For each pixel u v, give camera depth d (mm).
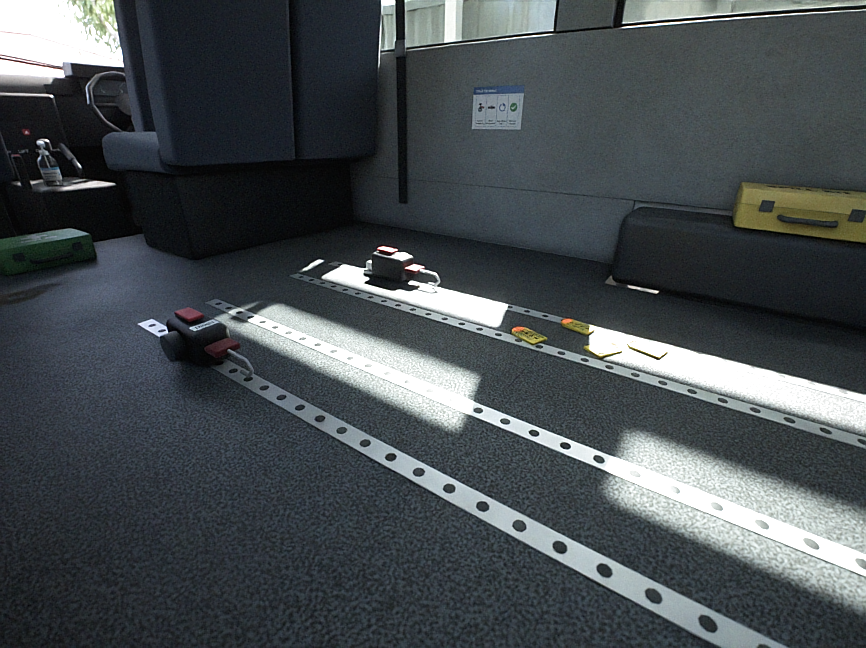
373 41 1619
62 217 1739
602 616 389
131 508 493
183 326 783
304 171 1733
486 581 421
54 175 1739
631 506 510
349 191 1974
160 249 1588
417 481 542
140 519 479
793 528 476
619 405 704
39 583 403
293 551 448
